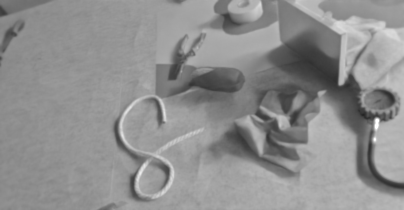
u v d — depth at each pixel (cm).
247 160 69.8
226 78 80.6
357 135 66.8
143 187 72.4
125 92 96.5
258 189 64.8
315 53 75.8
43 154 88.5
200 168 71.6
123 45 114.3
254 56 91.3
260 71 86.8
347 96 73.9
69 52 121.4
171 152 76.8
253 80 85.4
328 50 70.8
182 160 74.4
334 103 73.6
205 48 100.0
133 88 96.7
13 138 96.5
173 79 94.3
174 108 86.4
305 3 101.3
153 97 90.2
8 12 277.8
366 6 92.5
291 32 81.3
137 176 73.7
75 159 83.9
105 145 84.3
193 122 81.2
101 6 140.1
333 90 76.1
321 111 73.1
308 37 75.5
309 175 63.9
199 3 119.0
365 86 70.6
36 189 80.8
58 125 94.9
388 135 65.1
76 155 84.8
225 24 105.6
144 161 77.2
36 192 80.2
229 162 70.7
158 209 67.8
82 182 78.2
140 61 105.0
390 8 89.3
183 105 86.2
